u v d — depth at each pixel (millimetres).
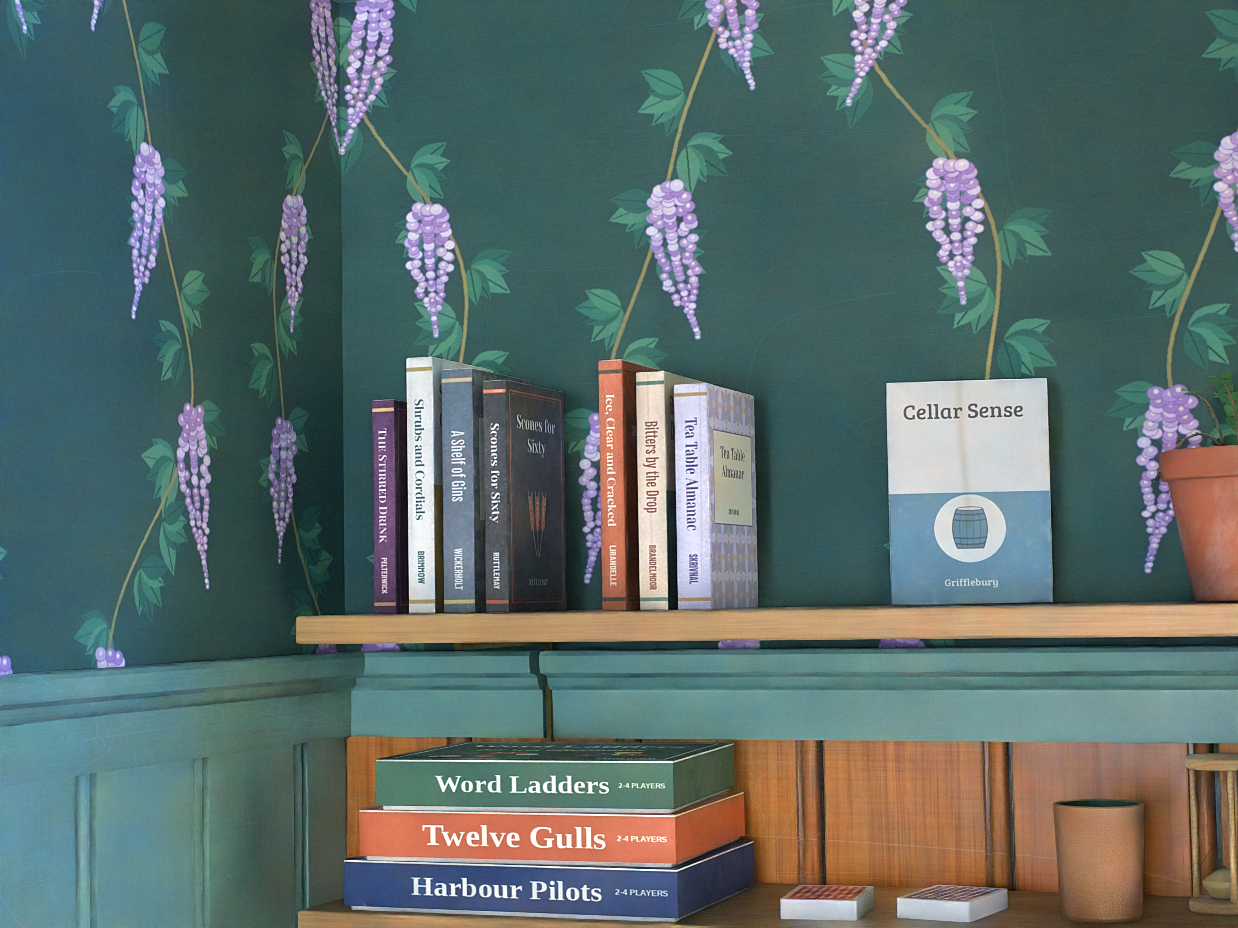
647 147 2075
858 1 2009
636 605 1879
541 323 2104
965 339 1958
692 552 1836
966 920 1739
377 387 2162
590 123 2096
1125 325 1909
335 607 2144
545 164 2111
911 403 1864
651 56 2078
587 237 2092
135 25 1849
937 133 1977
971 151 1965
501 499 1900
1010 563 1844
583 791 1797
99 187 1790
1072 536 1916
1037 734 1906
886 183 1991
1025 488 1846
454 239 2141
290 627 2059
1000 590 1844
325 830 2109
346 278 2180
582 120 2100
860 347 1992
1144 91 1914
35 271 1703
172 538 1873
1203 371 1884
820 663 1944
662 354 2059
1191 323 1890
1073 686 1889
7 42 1681
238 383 1986
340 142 2190
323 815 2106
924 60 1985
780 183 2026
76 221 1758
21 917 1658
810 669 1949
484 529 1929
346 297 2179
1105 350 1914
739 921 1763
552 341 2099
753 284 2031
